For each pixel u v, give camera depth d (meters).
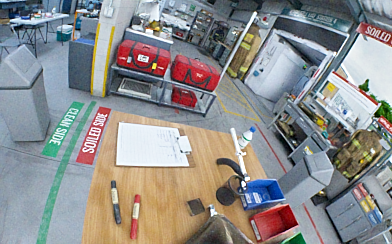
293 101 4.021
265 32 5.039
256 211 0.569
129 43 1.795
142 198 0.436
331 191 2.393
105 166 0.455
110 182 0.424
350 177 1.747
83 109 1.627
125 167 0.489
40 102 0.973
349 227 1.531
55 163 1.026
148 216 0.401
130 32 1.981
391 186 1.342
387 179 1.367
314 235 1.568
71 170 1.073
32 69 0.777
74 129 1.374
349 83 2.300
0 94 0.601
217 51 7.075
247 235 0.470
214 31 7.902
